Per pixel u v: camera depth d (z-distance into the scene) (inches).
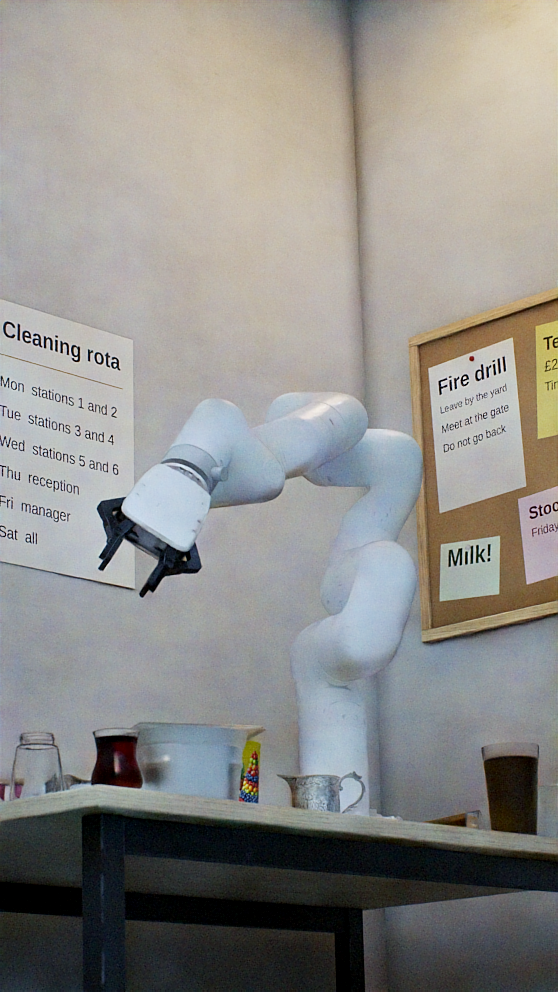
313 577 148.39
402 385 154.21
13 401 131.85
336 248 157.89
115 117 143.93
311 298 154.61
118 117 144.14
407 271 155.93
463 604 146.12
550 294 145.51
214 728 102.01
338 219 158.79
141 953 129.90
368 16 163.68
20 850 106.30
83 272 138.70
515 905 138.87
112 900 93.46
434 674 147.21
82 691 131.04
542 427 144.15
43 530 131.39
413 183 157.14
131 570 135.98
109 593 134.38
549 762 139.14
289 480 148.74
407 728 147.98
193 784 101.29
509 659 142.97
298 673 119.65
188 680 137.70
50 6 141.69
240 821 98.36
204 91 151.03
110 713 132.30
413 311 154.80
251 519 145.14
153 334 142.14
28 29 139.75
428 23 159.09
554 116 148.93
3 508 129.46
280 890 127.58
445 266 153.45
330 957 141.60
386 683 150.06
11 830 99.12
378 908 140.19
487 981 139.26
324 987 140.59
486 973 139.44
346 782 116.80
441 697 146.41
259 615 143.71
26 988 123.05
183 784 101.14
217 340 146.50
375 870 106.49
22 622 128.79
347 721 117.80
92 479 135.23
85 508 134.28
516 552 143.78
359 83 163.00
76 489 134.07
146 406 140.24
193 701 137.62
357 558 119.00
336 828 102.79
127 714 133.29
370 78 162.27
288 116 157.17
